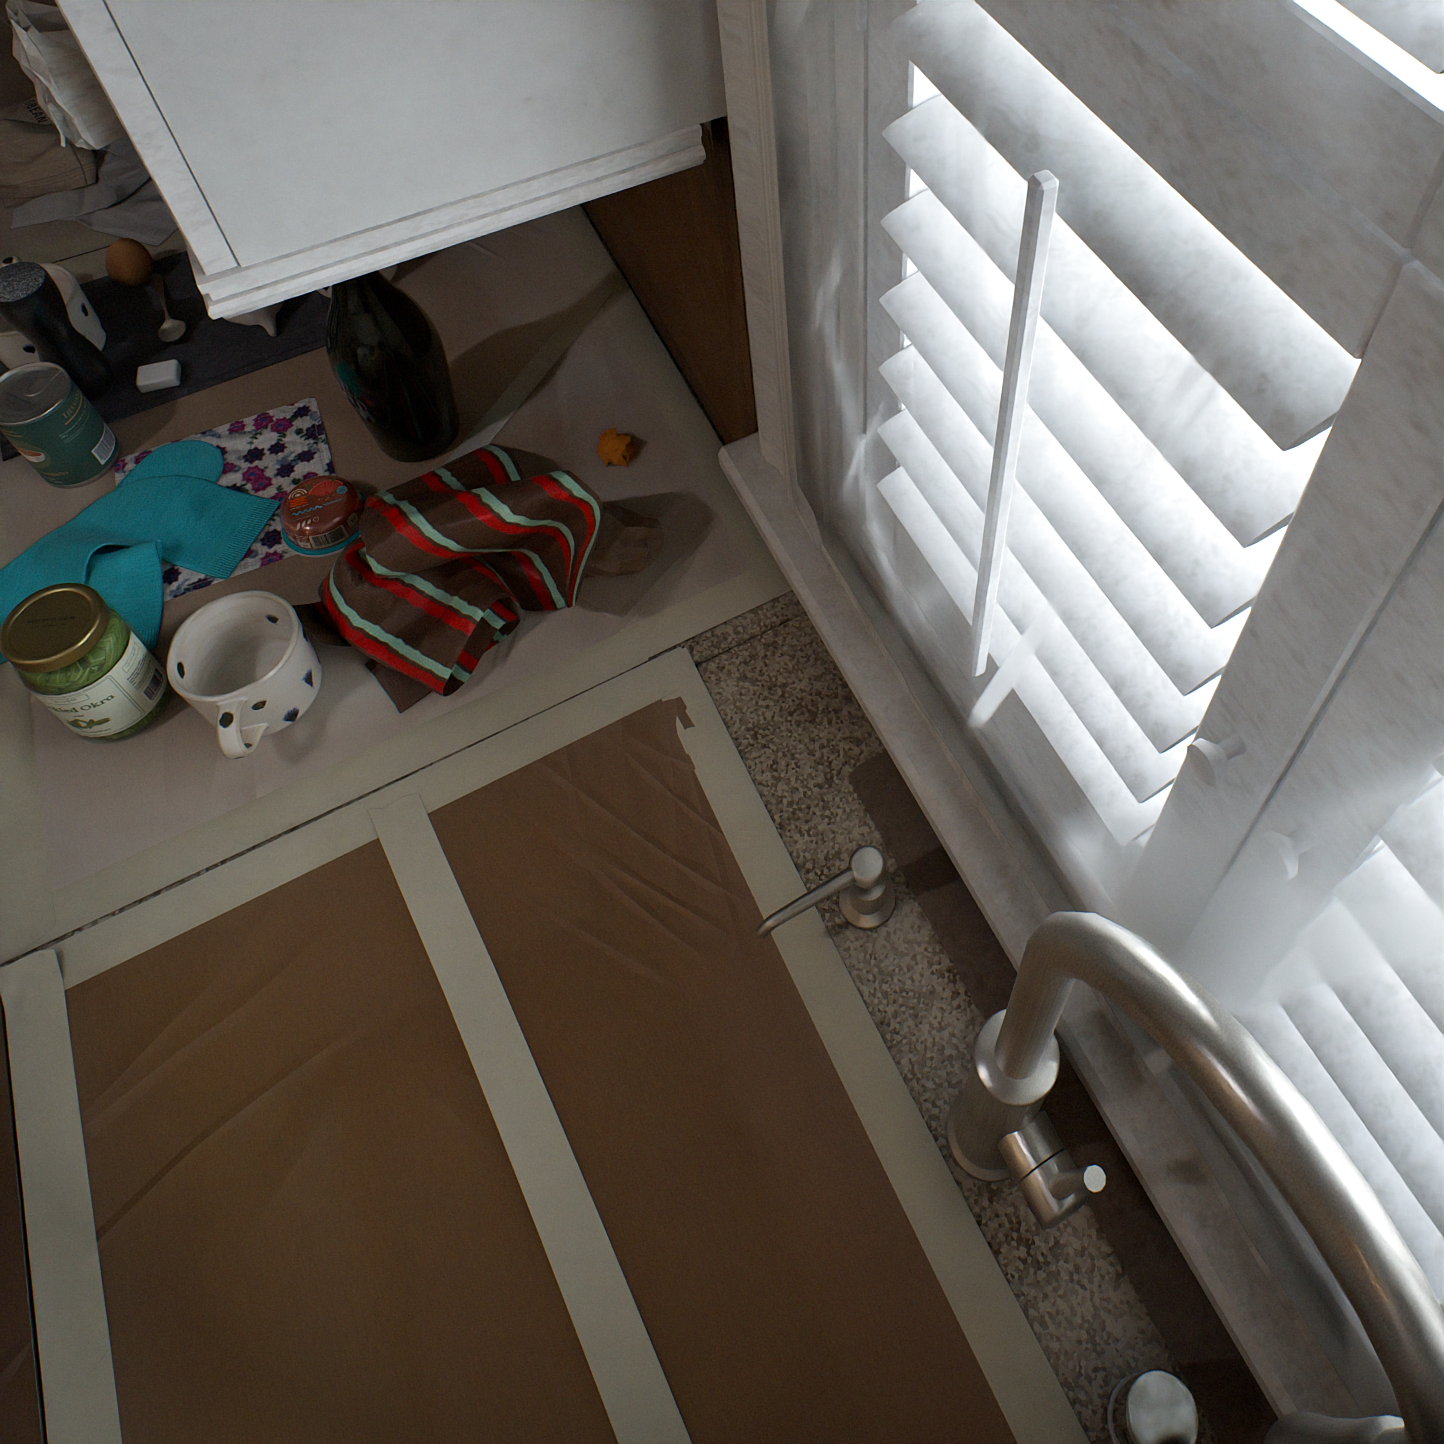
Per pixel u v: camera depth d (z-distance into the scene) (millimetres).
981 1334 766
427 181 741
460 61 701
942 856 956
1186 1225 702
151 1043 852
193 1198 795
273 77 652
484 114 731
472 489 1028
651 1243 807
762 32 675
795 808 978
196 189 672
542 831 964
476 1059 871
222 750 925
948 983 898
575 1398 754
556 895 942
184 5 606
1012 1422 740
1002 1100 676
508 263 1365
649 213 1108
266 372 1250
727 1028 886
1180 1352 762
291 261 725
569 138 773
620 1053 878
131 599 1069
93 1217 786
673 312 1198
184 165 660
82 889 916
